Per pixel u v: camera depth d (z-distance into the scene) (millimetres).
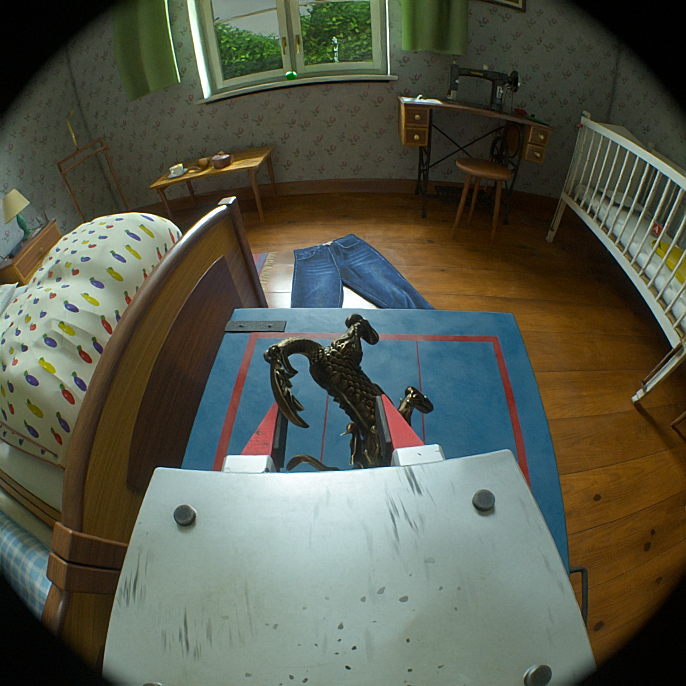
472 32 1101
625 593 477
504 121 1572
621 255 970
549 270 1504
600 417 930
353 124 1754
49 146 1214
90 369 433
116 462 385
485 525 60
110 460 371
